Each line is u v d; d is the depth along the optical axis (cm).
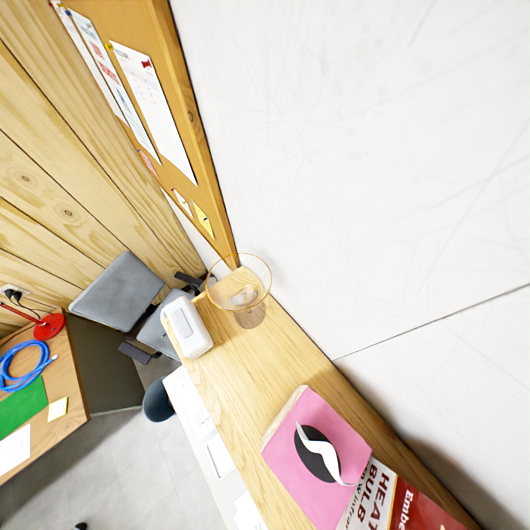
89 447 142.8
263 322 47.6
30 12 60.6
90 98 79.5
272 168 21.1
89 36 45.1
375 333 23.3
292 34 12.0
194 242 147.0
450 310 14.0
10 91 67.2
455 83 8.1
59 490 131.3
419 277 14.5
